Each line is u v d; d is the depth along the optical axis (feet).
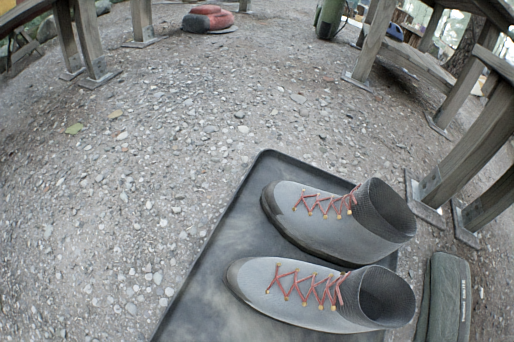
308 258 1.134
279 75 2.525
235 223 1.215
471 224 1.308
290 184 1.184
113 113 1.709
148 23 2.814
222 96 2.053
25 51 2.441
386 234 0.783
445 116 2.382
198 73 2.309
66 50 1.873
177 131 1.672
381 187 0.879
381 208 0.956
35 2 0.606
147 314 0.842
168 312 0.811
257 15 5.356
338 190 1.464
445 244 1.296
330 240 0.975
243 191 1.348
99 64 1.970
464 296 0.839
